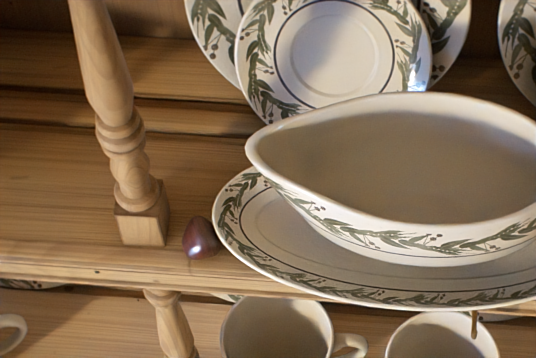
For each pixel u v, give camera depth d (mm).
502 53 835
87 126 881
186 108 884
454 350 1091
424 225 741
